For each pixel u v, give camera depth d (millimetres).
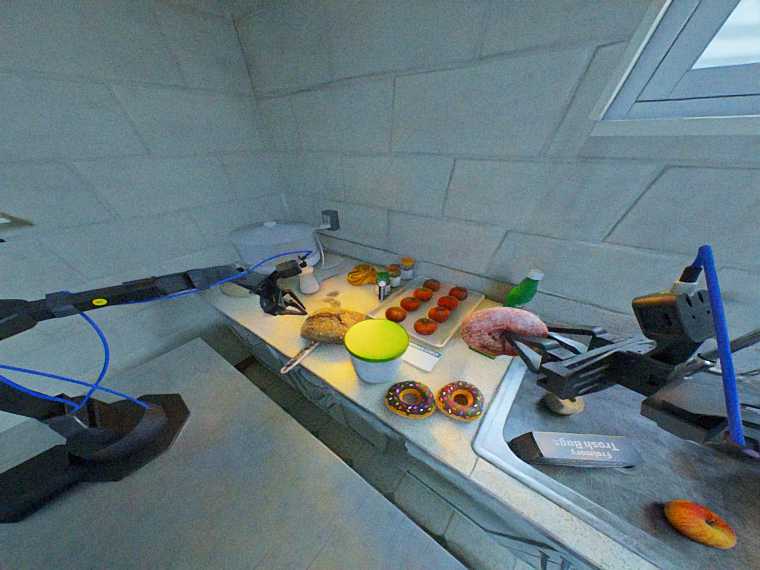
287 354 631
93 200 702
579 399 633
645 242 516
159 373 662
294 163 970
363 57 596
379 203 855
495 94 502
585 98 437
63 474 430
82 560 369
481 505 633
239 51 777
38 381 812
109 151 679
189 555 372
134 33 612
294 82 745
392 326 511
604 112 463
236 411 567
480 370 581
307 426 1231
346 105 697
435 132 611
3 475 424
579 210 545
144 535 391
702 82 410
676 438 605
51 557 372
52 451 456
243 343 1347
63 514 414
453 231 759
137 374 660
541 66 443
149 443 500
